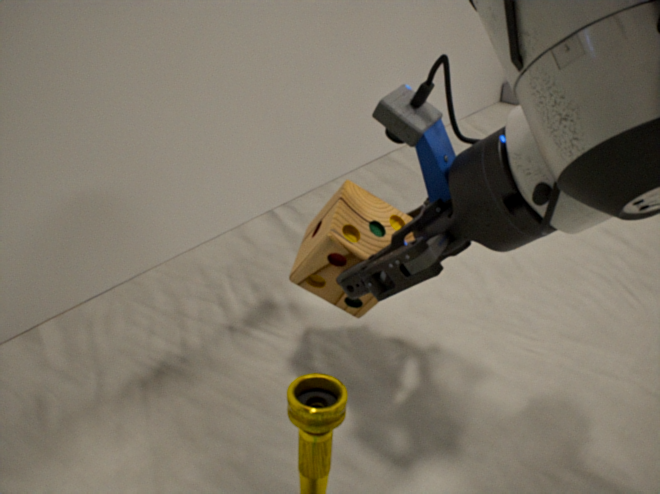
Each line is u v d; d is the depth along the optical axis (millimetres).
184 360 551
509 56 278
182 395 513
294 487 435
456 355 565
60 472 435
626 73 233
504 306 631
